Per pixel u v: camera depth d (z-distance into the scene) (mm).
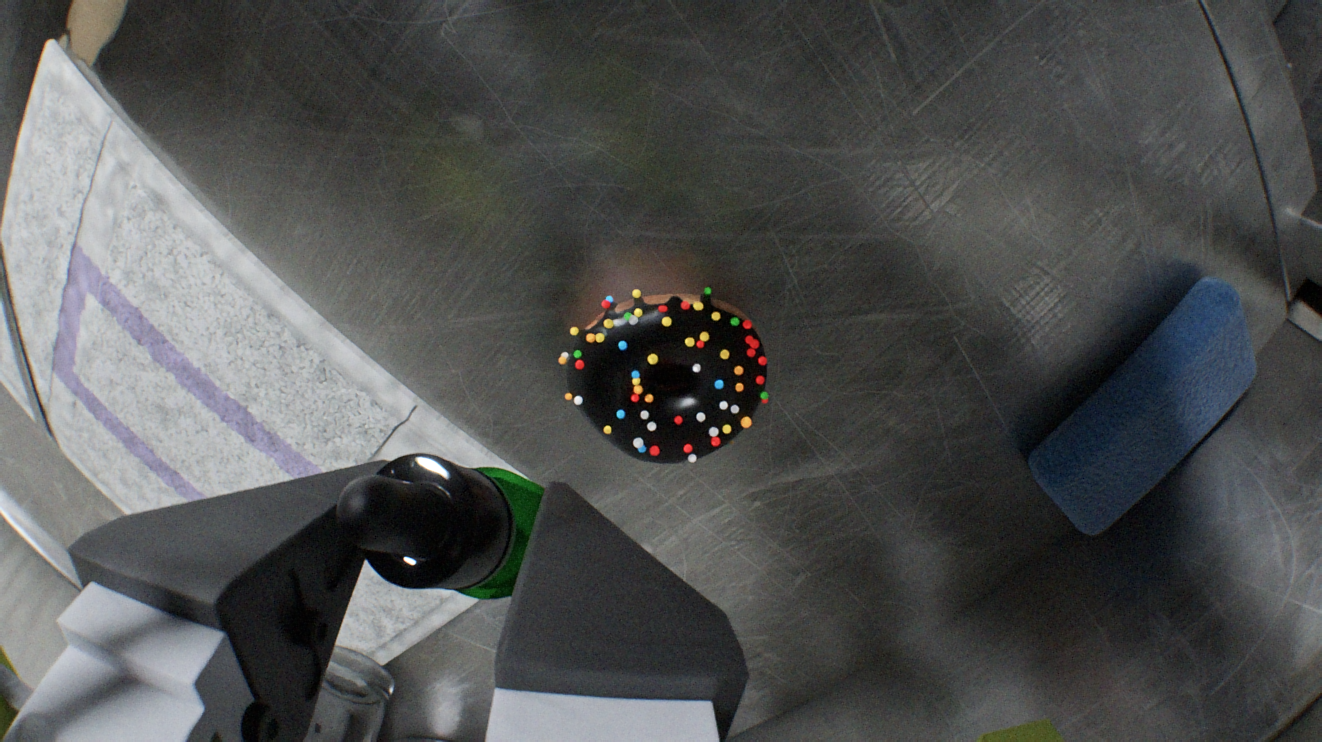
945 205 160
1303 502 142
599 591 65
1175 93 138
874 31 135
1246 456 178
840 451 205
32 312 155
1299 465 151
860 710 270
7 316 148
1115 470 189
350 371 177
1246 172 150
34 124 117
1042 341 185
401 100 140
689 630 58
